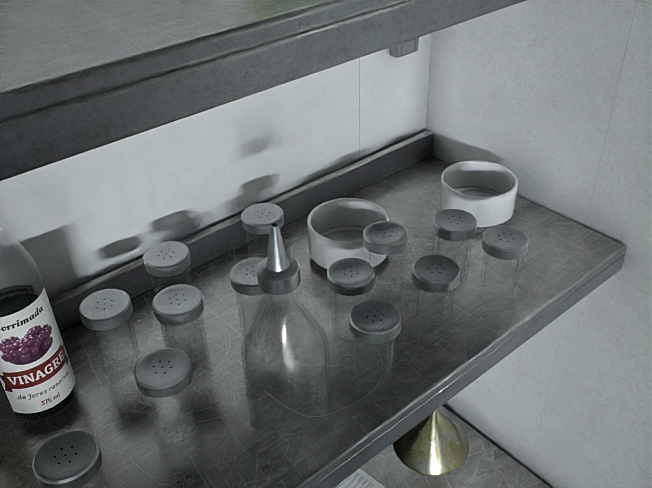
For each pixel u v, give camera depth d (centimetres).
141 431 58.0
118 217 69.2
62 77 27.4
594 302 84.8
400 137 93.0
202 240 75.5
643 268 77.5
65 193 64.3
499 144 86.5
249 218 70.3
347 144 86.7
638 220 75.5
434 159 95.2
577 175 79.4
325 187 84.8
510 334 66.8
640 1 65.9
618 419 89.5
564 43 73.9
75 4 35.5
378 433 57.8
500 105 84.0
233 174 76.7
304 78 77.4
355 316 57.5
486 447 111.1
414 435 108.6
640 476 90.4
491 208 78.5
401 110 90.7
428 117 94.4
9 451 56.7
